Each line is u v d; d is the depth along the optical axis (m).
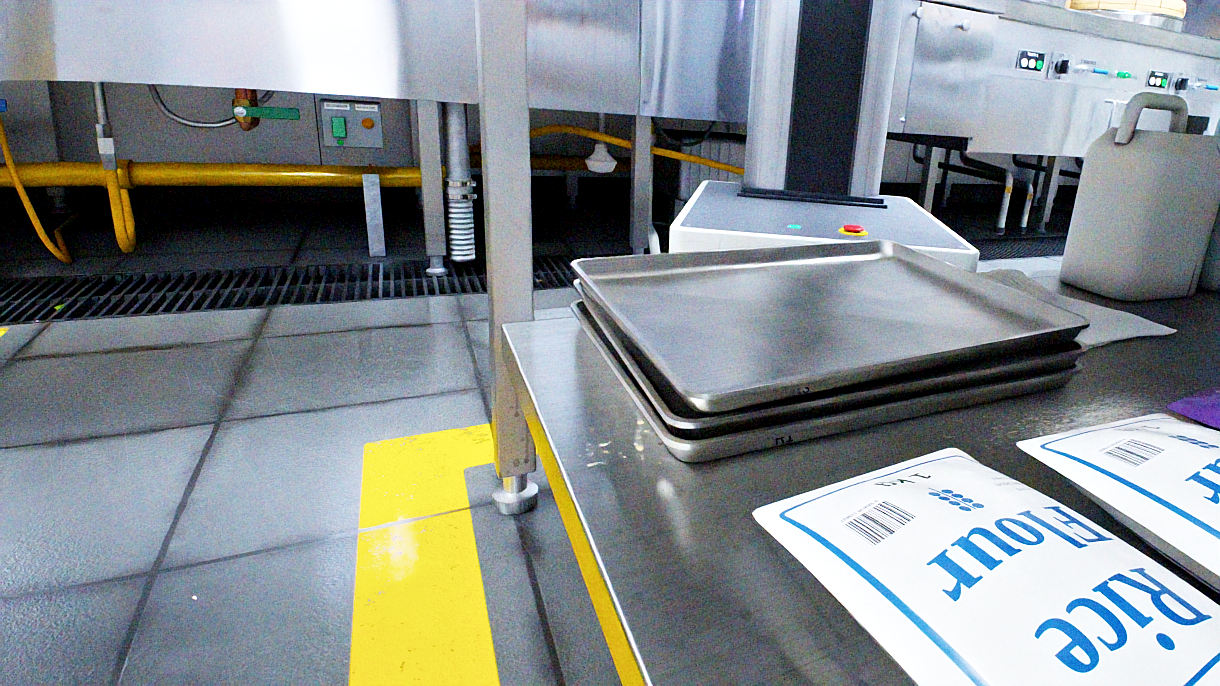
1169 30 2.446
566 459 0.432
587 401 0.510
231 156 1.925
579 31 1.421
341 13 1.216
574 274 1.618
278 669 0.513
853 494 0.351
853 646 0.307
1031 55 2.162
